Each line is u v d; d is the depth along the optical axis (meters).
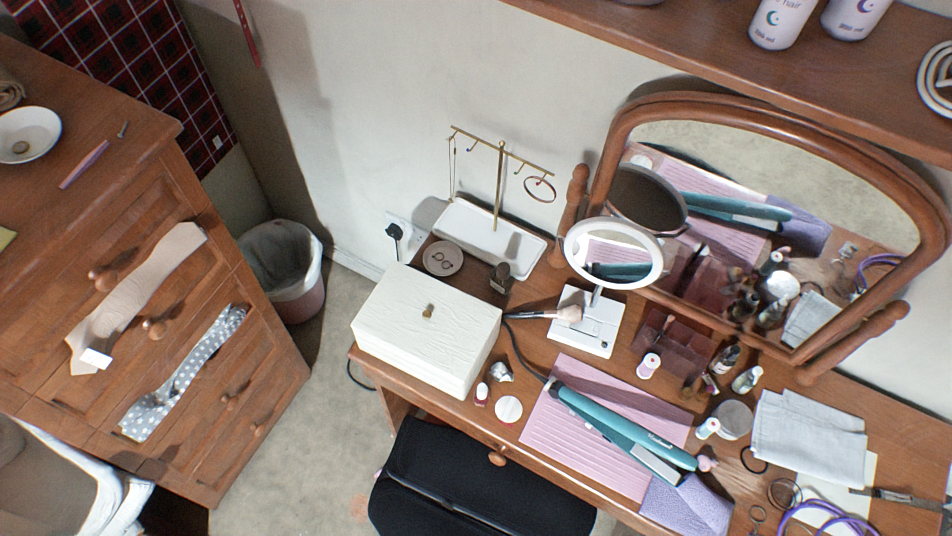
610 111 1.084
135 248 1.093
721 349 1.322
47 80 1.066
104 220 0.995
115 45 1.338
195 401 1.470
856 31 0.689
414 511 1.443
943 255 0.978
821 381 1.292
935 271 1.009
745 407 1.222
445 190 1.554
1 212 0.941
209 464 1.686
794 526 1.161
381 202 1.775
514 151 1.300
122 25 1.332
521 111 1.195
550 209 1.395
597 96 1.072
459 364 1.174
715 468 1.207
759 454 1.207
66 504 1.280
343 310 2.189
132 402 1.262
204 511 1.877
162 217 1.115
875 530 1.160
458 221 1.457
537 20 1.012
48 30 1.200
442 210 1.638
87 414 1.169
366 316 1.218
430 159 1.479
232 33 1.485
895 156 0.888
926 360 1.177
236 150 1.935
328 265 2.273
